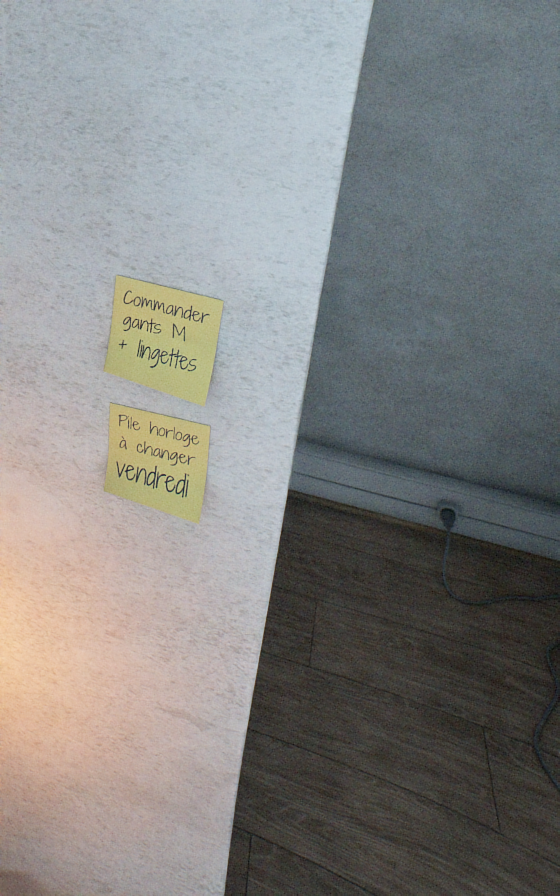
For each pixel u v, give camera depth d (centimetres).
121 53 54.4
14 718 84.8
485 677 203.3
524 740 191.8
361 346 231.9
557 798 183.4
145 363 62.4
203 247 57.9
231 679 73.0
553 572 230.3
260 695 197.1
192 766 79.0
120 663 76.7
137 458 66.8
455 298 218.2
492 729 193.1
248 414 62.0
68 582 74.9
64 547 73.4
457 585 225.4
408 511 241.4
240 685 73.0
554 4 185.6
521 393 222.4
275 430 61.8
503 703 198.3
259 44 51.4
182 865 84.8
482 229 209.2
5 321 66.0
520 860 174.1
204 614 71.1
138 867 87.2
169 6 52.2
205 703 75.2
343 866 169.5
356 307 227.9
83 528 71.8
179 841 83.6
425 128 204.2
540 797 183.1
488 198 205.9
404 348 228.0
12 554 75.8
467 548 236.2
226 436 63.4
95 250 60.8
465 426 231.2
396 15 196.5
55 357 65.7
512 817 179.5
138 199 58.1
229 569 68.3
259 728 190.4
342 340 233.0
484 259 211.9
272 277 57.1
